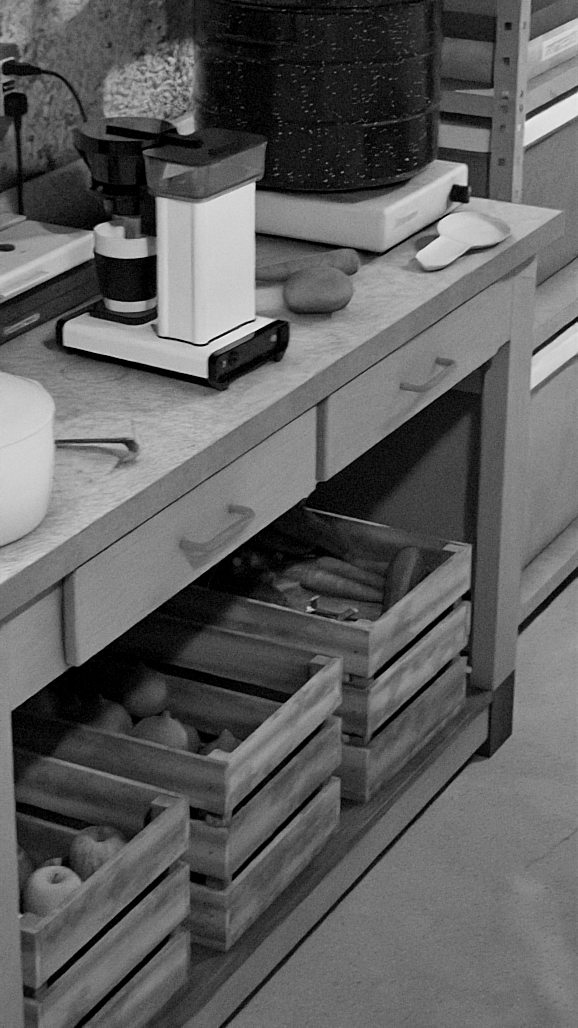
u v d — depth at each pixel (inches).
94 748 115.95
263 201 126.59
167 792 110.15
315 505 158.94
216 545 100.70
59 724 116.44
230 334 108.30
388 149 124.51
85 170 129.12
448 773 138.89
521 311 134.16
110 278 109.05
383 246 124.23
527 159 146.31
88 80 130.69
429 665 134.26
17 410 90.56
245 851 116.59
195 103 127.82
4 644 91.08
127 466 98.43
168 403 105.21
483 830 136.62
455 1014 120.14
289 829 121.23
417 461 153.55
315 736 122.74
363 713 127.94
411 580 133.35
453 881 131.60
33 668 93.39
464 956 124.89
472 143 141.48
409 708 133.34
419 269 123.53
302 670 124.28
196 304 105.99
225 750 125.66
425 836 135.96
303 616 127.62
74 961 106.78
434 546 137.13
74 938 102.56
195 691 128.08
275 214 126.52
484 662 142.05
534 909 129.08
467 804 139.30
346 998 121.33
